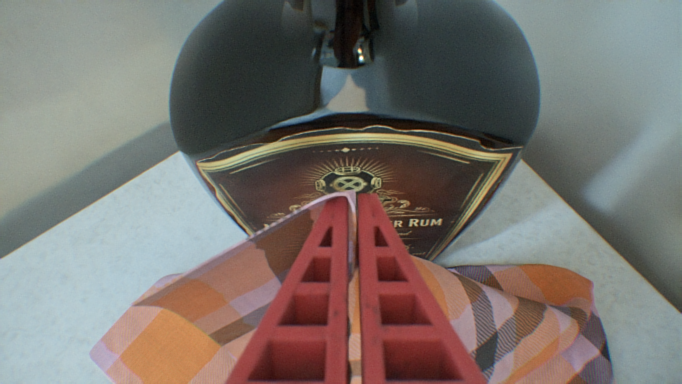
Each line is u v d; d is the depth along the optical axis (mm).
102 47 288
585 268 290
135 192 322
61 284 300
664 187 264
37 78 278
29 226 353
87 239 310
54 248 309
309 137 173
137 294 295
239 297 153
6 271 304
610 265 290
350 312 128
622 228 307
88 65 291
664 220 276
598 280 287
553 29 266
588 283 278
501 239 299
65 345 285
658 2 212
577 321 234
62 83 289
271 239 127
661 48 222
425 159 186
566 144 306
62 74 285
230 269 130
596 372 263
